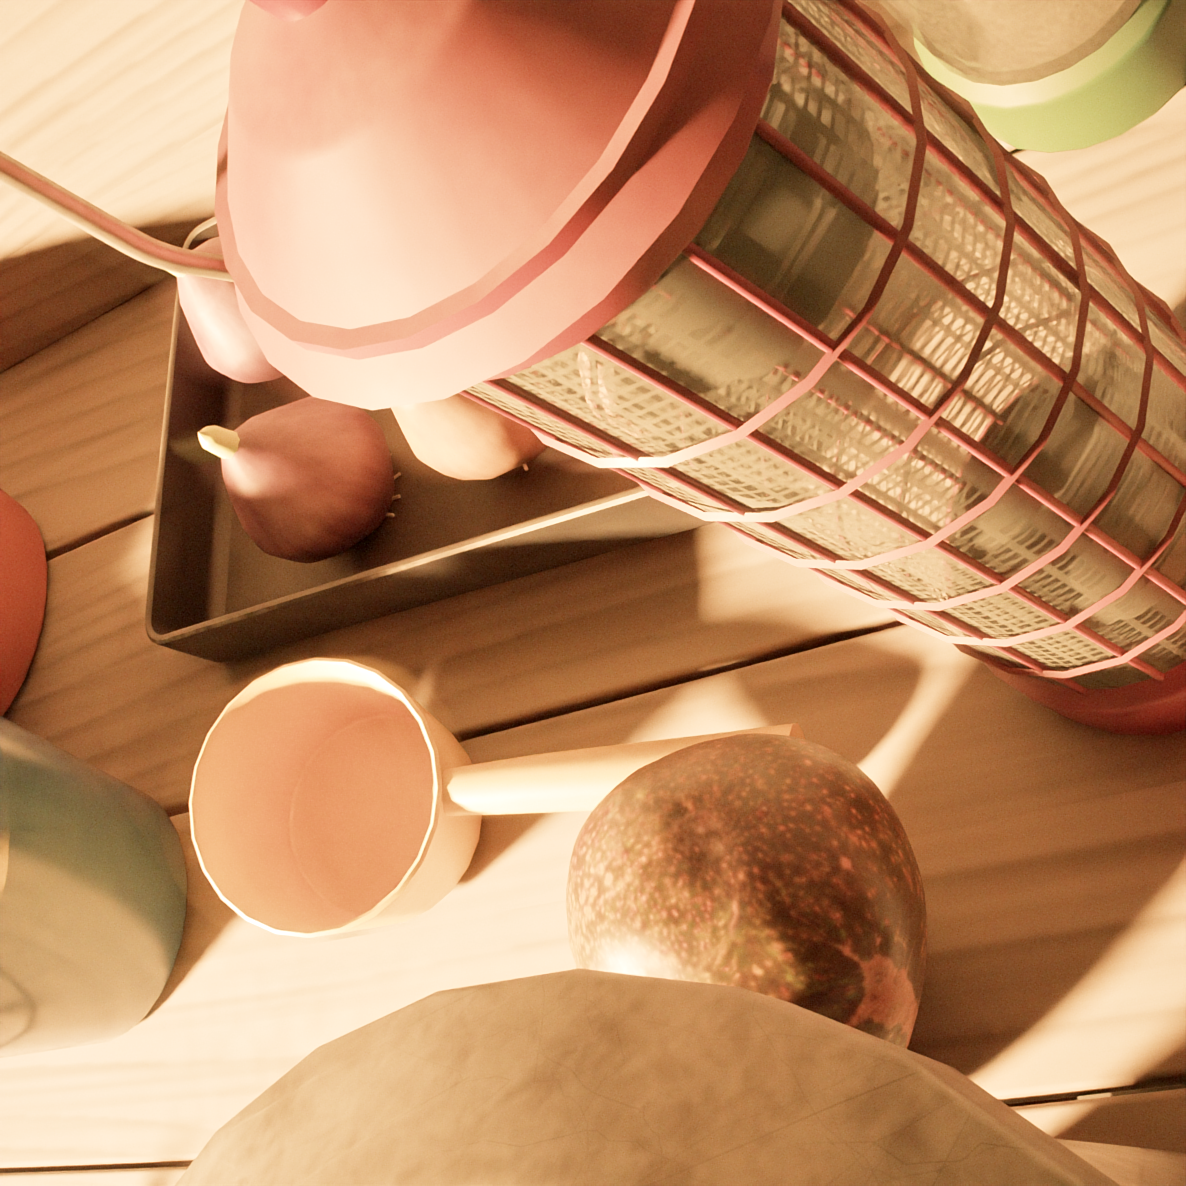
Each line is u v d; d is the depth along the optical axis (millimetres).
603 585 465
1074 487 361
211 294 530
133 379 637
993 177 241
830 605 418
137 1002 525
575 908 343
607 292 184
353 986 485
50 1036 507
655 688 452
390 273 192
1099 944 353
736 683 429
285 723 471
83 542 635
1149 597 304
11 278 634
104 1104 542
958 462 249
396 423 529
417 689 499
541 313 187
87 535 631
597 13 180
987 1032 364
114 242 224
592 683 458
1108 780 362
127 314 652
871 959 327
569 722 460
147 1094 530
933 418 237
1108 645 312
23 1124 567
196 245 585
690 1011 193
